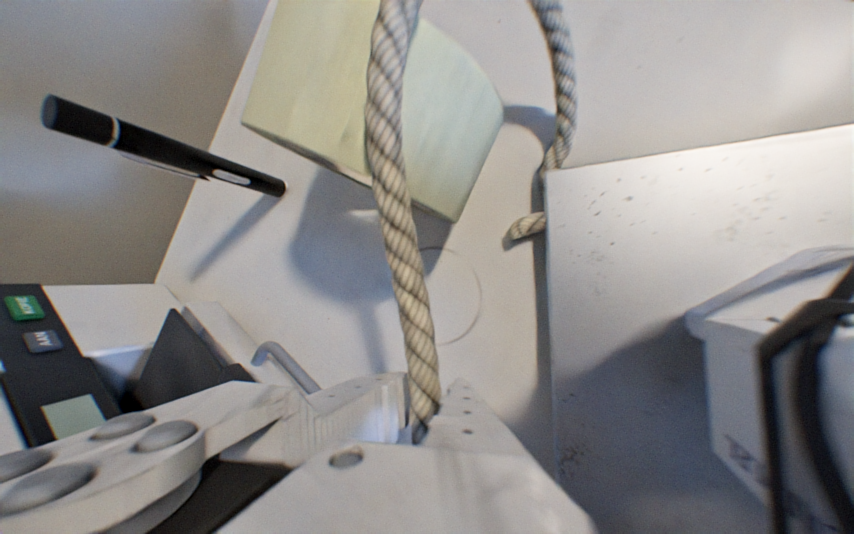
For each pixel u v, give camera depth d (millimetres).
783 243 115
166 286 283
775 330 63
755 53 128
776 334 62
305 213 224
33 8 318
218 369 176
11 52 322
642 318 132
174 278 287
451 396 78
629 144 145
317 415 60
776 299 105
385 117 77
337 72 88
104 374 206
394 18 74
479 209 173
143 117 434
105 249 483
